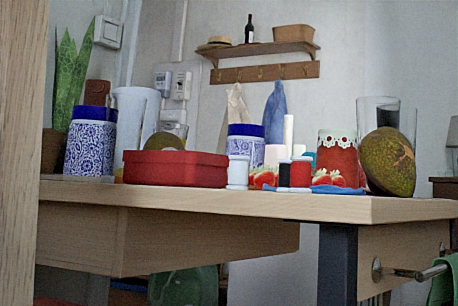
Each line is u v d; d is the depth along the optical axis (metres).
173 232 0.856
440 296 0.795
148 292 3.468
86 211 0.815
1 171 0.414
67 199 0.756
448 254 0.942
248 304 2.487
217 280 3.450
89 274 1.507
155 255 0.818
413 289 3.205
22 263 0.422
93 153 0.978
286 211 0.588
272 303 2.431
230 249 0.986
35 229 0.434
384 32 3.682
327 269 0.586
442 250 0.941
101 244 0.785
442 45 3.464
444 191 2.802
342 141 0.999
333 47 3.847
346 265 0.578
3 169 0.416
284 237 1.160
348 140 1.003
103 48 1.616
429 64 3.477
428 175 3.317
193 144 4.233
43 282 1.380
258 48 3.944
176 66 4.508
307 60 3.926
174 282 3.427
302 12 4.043
